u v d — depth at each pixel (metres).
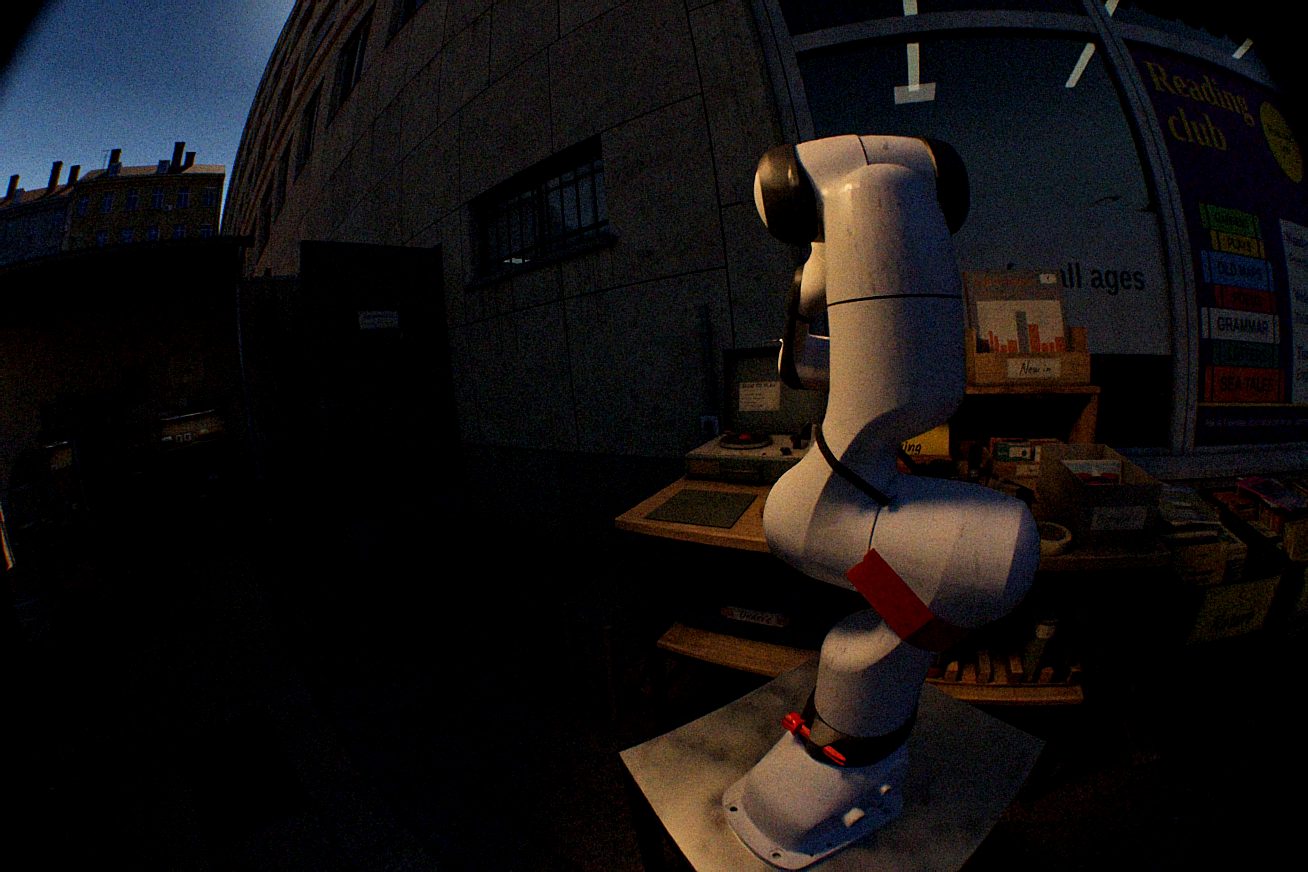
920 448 1.054
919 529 0.256
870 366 0.265
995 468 0.856
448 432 3.003
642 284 1.974
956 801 0.259
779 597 0.918
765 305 1.672
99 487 1.268
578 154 2.175
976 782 0.270
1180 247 0.687
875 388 0.264
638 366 2.064
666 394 2.004
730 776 0.394
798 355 0.672
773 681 0.554
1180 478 0.722
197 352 3.350
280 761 0.773
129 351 2.537
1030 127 2.963
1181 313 0.750
